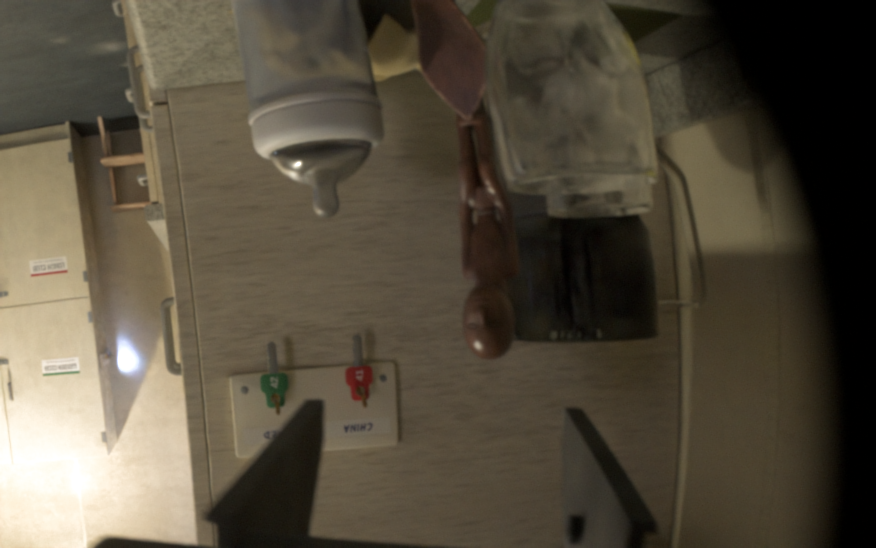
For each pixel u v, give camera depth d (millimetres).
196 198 615
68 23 2375
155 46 481
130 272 4269
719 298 453
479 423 596
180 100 600
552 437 581
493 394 588
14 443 4162
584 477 114
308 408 163
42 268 3929
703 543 505
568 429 133
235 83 586
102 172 4183
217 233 618
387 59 377
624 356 549
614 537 88
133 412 4433
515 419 587
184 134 606
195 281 630
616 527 88
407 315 594
